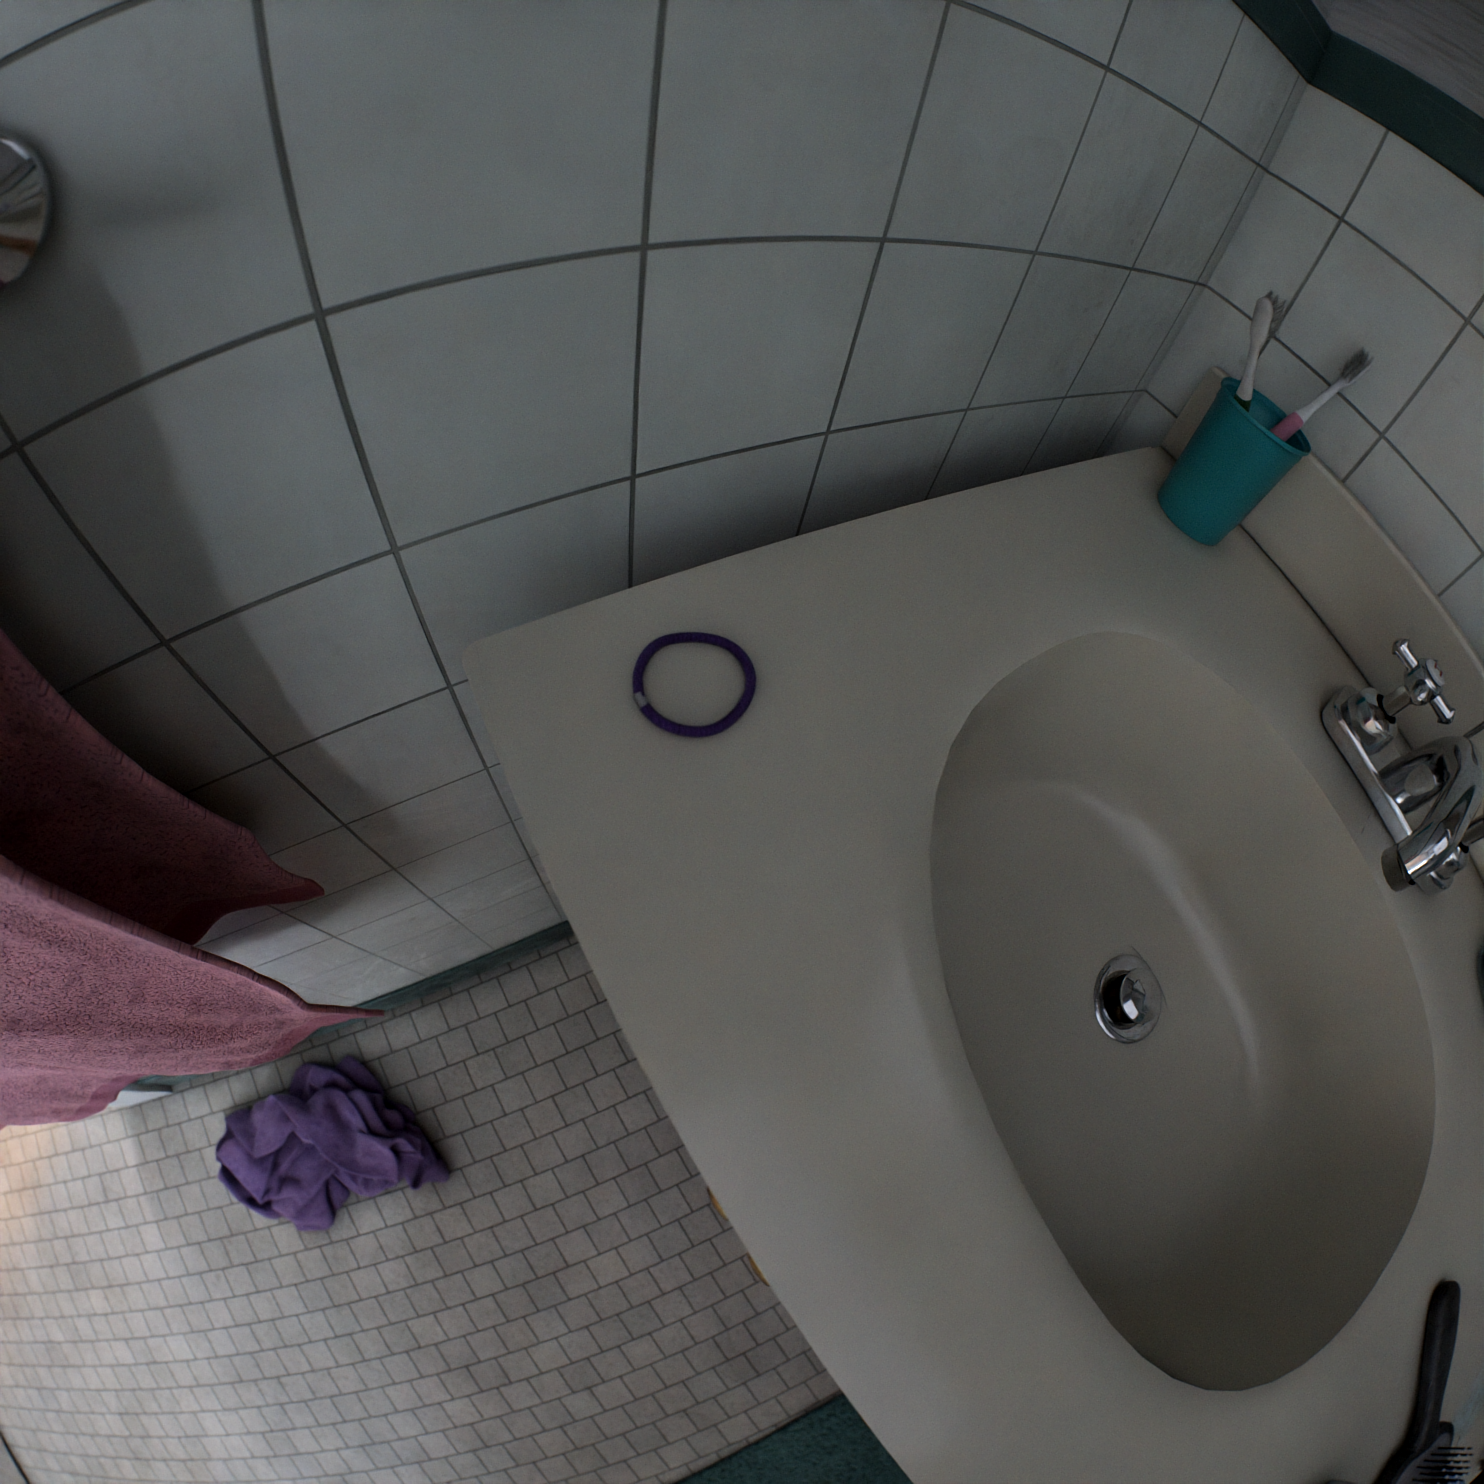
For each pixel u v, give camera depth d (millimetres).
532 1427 543
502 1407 557
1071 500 353
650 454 271
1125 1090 304
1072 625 298
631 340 216
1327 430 296
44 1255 474
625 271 190
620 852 215
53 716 157
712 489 309
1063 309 300
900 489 388
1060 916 363
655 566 339
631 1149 816
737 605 276
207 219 108
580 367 216
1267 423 309
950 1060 188
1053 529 334
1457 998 195
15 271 79
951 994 331
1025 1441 108
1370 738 259
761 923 207
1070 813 393
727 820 225
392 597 263
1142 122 191
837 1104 178
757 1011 192
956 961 342
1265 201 252
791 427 297
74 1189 573
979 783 380
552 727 236
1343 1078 239
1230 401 285
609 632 261
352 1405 507
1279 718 287
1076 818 392
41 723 158
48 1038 177
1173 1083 305
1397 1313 100
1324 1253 163
